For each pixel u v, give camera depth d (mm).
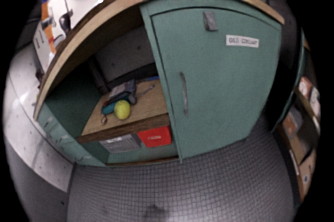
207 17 162
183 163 742
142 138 713
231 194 459
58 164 678
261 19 107
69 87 490
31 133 326
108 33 295
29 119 309
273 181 306
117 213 565
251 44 185
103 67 766
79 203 616
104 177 816
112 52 692
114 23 209
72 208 556
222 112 393
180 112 383
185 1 145
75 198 655
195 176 646
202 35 203
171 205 557
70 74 494
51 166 552
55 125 398
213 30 177
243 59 229
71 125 492
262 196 308
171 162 777
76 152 641
